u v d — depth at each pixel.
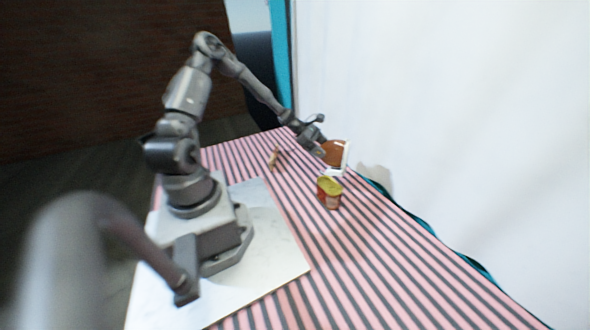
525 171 0.343
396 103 0.565
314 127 0.673
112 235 0.199
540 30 0.294
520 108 0.337
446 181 0.493
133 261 1.382
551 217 0.345
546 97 0.304
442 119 0.443
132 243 0.214
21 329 0.064
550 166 0.319
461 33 0.375
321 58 0.840
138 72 2.741
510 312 0.402
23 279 0.079
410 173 0.572
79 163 2.580
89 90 2.632
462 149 0.436
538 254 0.368
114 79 2.676
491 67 0.347
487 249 0.456
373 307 0.425
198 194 0.420
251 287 0.461
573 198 0.316
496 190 0.387
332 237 0.570
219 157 0.982
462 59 0.380
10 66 2.248
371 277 0.474
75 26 2.286
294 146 1.018
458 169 0.460
